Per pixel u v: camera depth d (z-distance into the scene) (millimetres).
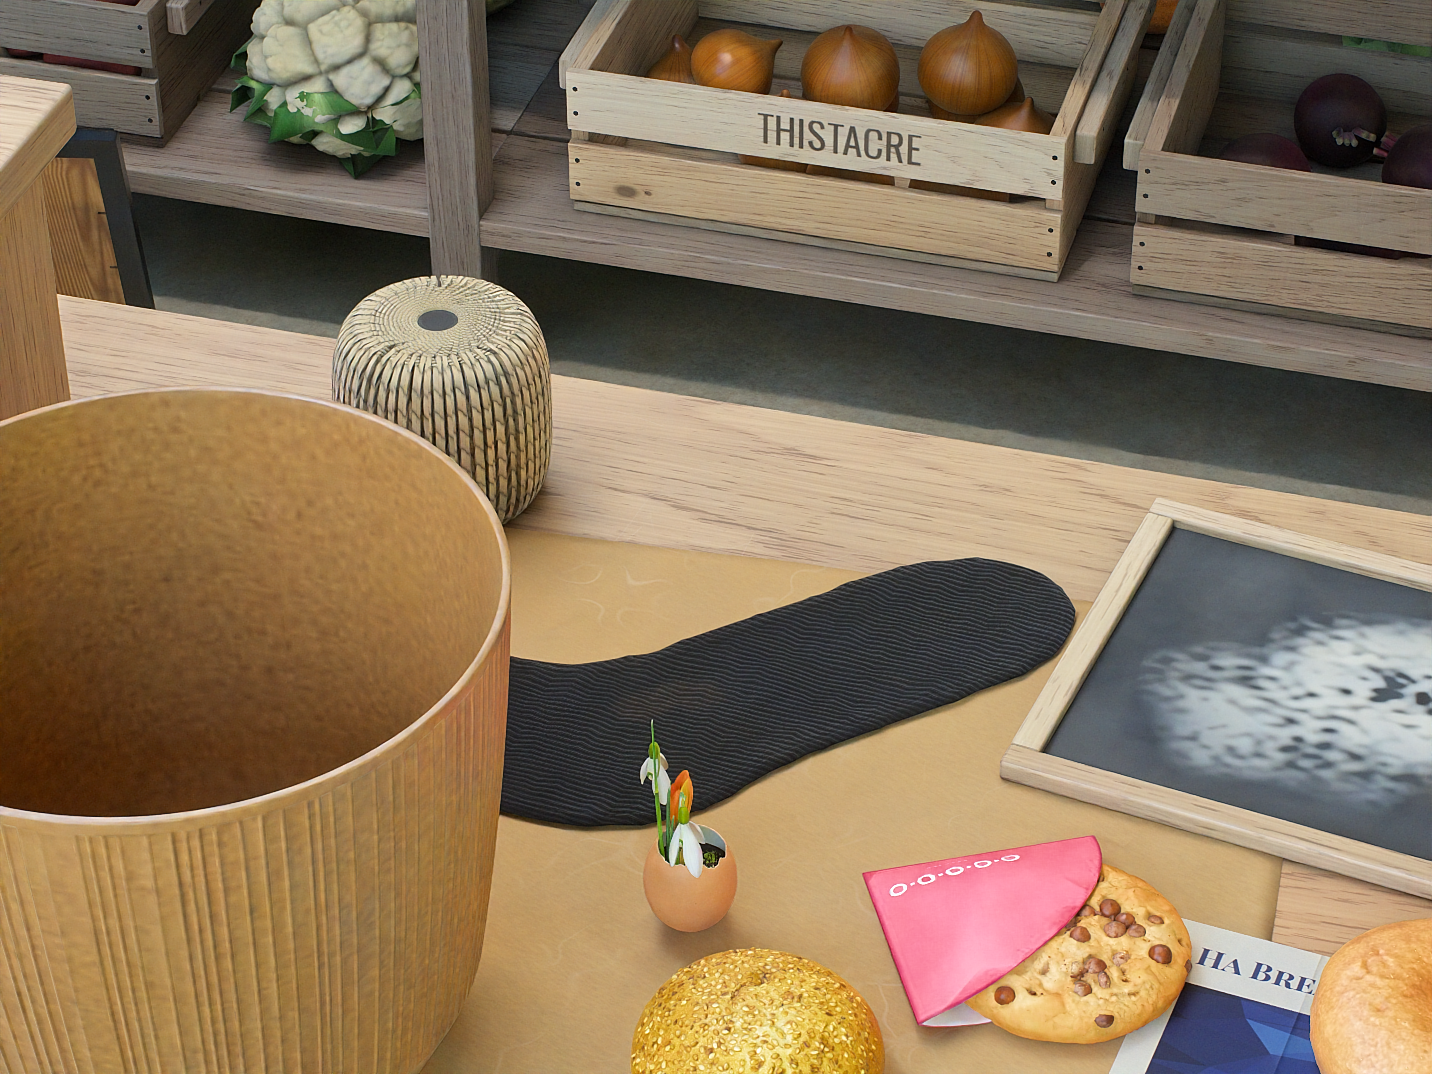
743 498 1293
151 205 2995
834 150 2620
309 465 1063
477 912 1024
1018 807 1160
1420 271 2543
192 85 2829
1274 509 1287
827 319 2855
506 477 1260
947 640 1223
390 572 1068
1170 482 1300
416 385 1233
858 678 1208
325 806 925
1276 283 2581
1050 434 2730
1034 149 2573
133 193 3010
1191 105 2683
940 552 1268
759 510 1288
